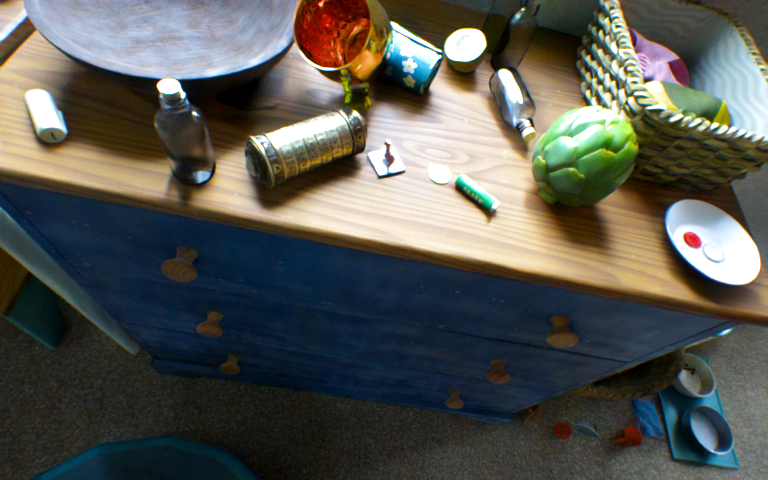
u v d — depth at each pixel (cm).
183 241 47.1
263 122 45.7
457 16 63.8
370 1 40.1
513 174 49.1
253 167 38.6
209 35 49.2
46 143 39.3
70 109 41.7
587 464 108.8
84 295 73.6
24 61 43.6
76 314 103.1
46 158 38.5
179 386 99.6
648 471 110.9
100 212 43.7
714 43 59.7
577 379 74.7
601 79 53.6
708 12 58.7
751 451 119.4
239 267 51.1
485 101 54.9
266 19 49.2
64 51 36.0
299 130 39.7
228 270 52.2
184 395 98.8
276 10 48.7
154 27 47.8
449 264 42.6
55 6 40.5
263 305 60.6
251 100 47.0
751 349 137.3
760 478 115.9
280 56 42.2
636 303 48.5
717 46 59.2
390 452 101.2
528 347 63.9
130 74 36.2
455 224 43.8
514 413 111.8
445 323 59.3
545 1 66.1
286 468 95.4
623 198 50.7
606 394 110.3
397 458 100.8
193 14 50.0
